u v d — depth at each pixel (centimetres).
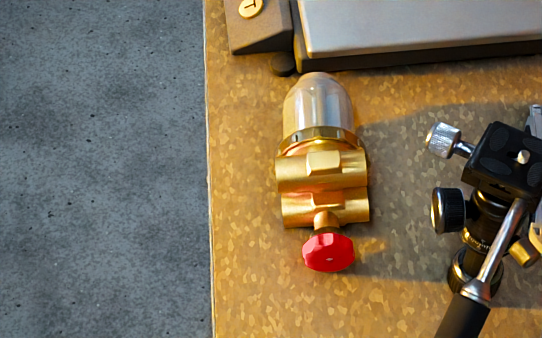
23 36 201.5
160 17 205.0
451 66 82.2
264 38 80.3
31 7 206.4
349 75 81.6
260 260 71.0
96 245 172.0
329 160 67.3
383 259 71.1
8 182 179.8
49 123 188.0
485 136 58.5
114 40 201.0
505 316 68.5
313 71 80.2
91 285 167.3
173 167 182.1
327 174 67.2
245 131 78.0
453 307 55.7
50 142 185.3
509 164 57.2
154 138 186.1
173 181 180.2
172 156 183.6
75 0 207.7
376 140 77.5
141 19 204.6
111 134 186.6
